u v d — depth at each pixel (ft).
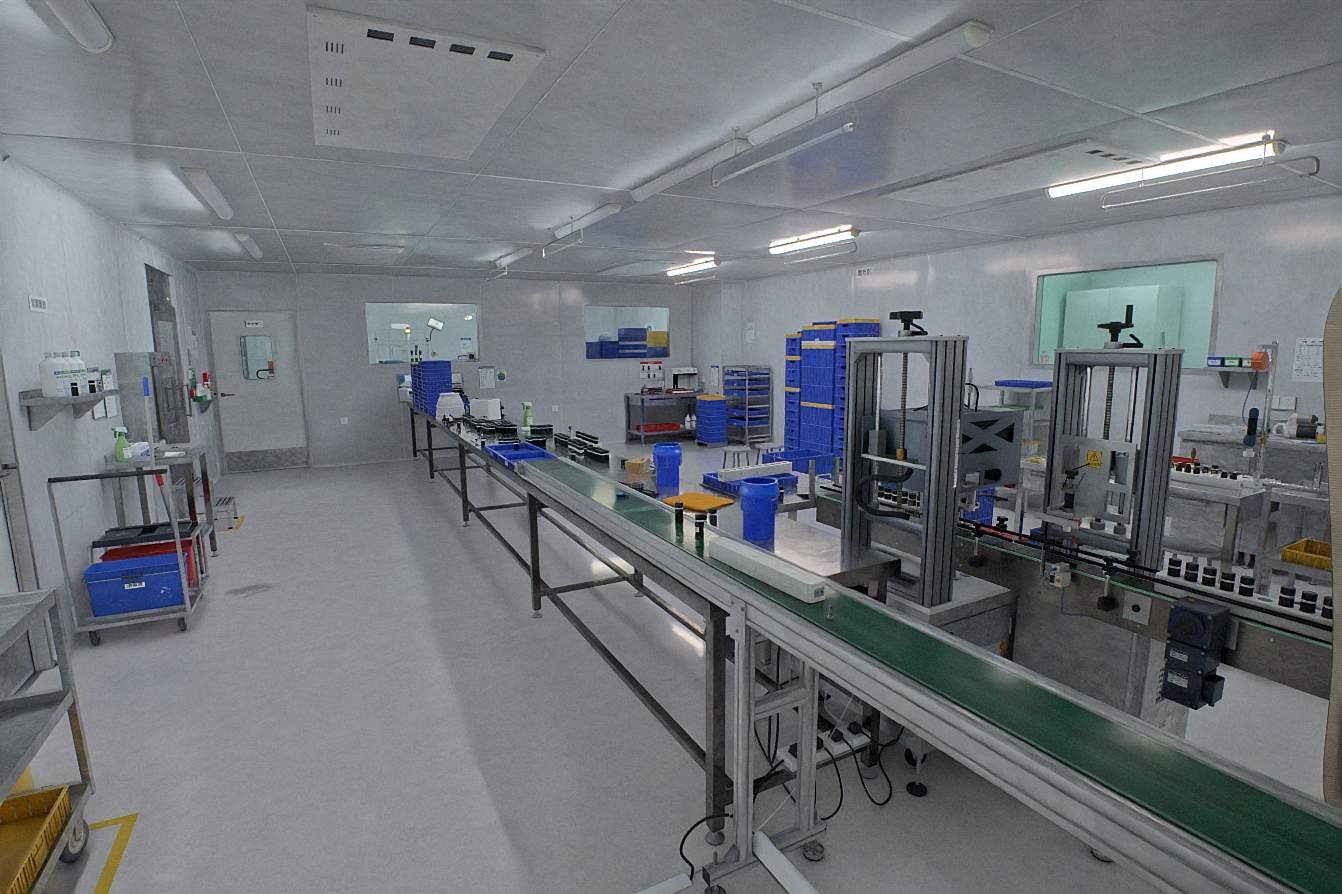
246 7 5.808
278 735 8.360
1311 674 4.703
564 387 32.500
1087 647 6.774
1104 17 6.142
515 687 9.612
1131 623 5.874
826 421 25.979
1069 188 12.739
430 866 6.216
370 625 11.784
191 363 22.479
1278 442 13.232
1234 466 14.030
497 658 10.521
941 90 8.069
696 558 6.367
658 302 34.298
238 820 6.791
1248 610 5.097
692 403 33.724
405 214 15.349
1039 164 11.192
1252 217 14.489
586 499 8.871
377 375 28.393
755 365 32.212
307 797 7.180
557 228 17.576
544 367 31.886
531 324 31.302
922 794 7.145
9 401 9.492
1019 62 7.217
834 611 5.036
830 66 7.385
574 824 6.798
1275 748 7.739
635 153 10.766
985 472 7.788
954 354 6.539
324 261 23.176
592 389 33.210
